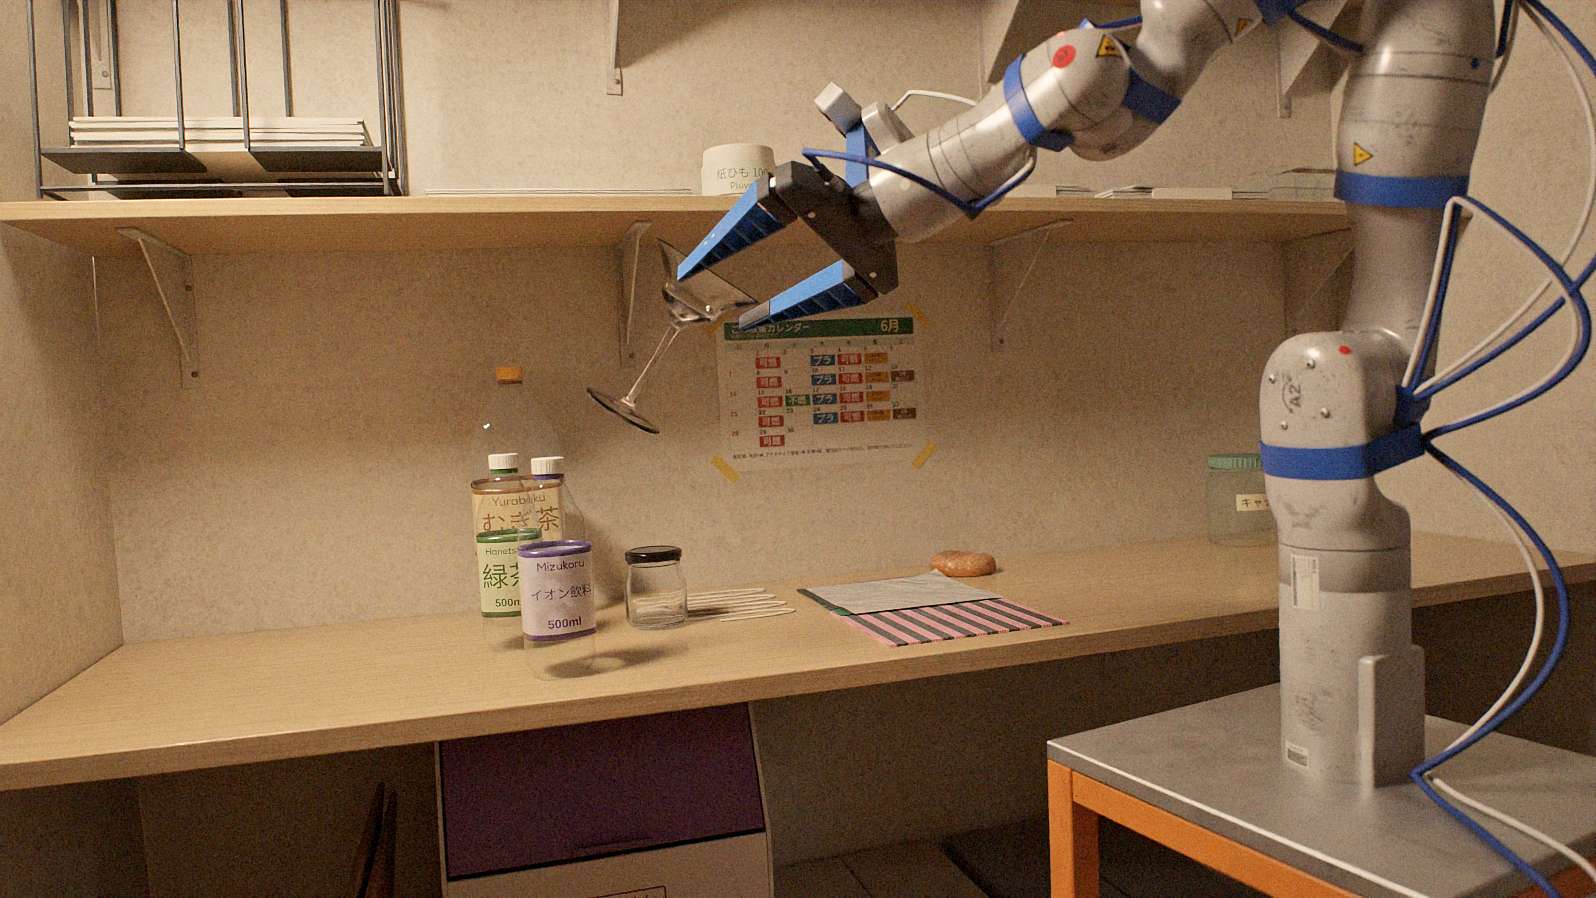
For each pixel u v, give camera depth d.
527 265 1.347
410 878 1.332
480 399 1.337
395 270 1.303
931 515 1.515
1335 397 0.732
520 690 0.954
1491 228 1.424
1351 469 0.729
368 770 1.314
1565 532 1.347
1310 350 0.747
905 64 1.480
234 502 1.260
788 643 1.085
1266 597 1.177
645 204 1.128
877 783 1.507
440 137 1.312
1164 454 1.620
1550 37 0.672
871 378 1.481
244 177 1.153
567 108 1.354
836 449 1.471
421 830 1.334
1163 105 0.739
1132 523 1.609
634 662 1.038
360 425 1.298
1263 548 1.498
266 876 1.284
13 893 0.901
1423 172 0.693
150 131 1.017
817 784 1.482
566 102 1.353
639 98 1.379
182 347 1.216
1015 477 1.550
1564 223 1.320
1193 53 0.712
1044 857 1.433
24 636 0.969
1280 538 0.790
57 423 1.080
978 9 1.504
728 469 1.429
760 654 1.046
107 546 1.201
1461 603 1.509
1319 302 1.693
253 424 1.263
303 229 1.113
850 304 0.930
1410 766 0.755
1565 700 1.357
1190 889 1.316
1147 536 1.617
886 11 1.469
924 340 1.502
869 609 1.203
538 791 1.074
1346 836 0.664
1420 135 0.684
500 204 1.086
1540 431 1.373
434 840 1.339
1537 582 0.697
